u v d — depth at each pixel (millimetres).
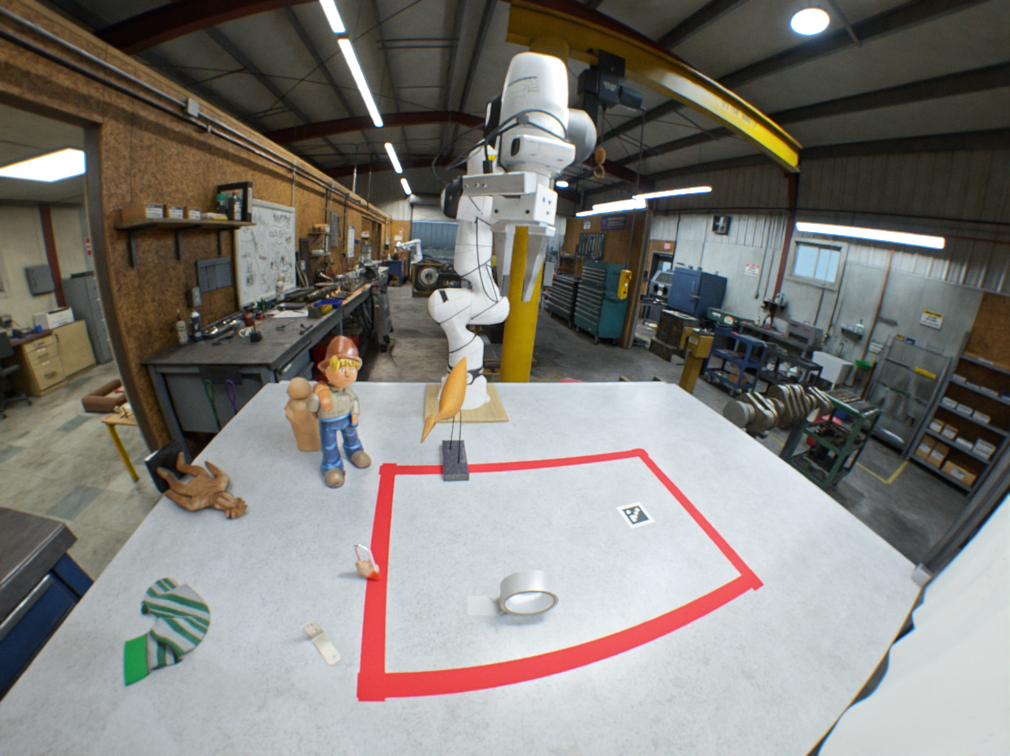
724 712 237
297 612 354
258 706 207
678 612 414
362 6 2377
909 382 2344
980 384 1441
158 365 1081
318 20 2415
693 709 253
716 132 4080
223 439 700
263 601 350
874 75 1398
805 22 1093
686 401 1296
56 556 238
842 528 531
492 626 401
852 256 3094
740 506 665
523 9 1301
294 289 3025
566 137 344
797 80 2153
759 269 4982
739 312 5586
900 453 2307
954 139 1258
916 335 2237
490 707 279
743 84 2644
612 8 2307
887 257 2539
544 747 229
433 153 9626
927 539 1094
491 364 3728
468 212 763
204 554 382
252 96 3721
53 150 773
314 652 304
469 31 3263
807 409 1351
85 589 289
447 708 271
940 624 161
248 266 2045
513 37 1379
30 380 1401
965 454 1546
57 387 1717
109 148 609
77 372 2073
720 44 2247
